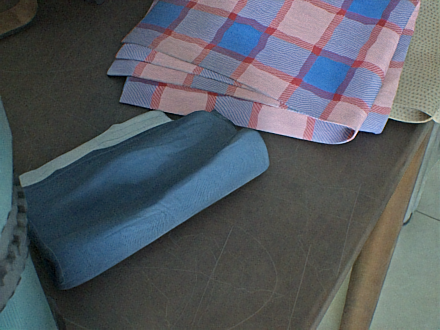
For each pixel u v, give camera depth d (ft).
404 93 1.386
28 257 0.661
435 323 3.824
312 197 1.281
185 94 1.396
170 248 1.213
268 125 1.365
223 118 1.323
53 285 1.167
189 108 1.388
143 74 1.427
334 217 1.256
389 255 3.063
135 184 1.222
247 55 1.426
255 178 1.305
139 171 1.224
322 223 1.248
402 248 4.102
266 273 1.187
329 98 1.361
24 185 1.204
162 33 1.488
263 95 1.378
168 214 1.187
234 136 1.233
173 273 1.184
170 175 1.239
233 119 1.375
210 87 1.393
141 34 1.496
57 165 1.239
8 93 1.421
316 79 1.388
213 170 1.212
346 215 1.259
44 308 0.759
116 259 1.165
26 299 0.689
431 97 1.365
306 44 1.428
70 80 1.445
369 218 1.261
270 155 1.337
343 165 1.326
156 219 1.176
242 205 1.268
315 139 1.351
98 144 1.266
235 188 1.269
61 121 1.379
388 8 1.436
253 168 1.254
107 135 1.286
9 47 1.499
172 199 1.189
